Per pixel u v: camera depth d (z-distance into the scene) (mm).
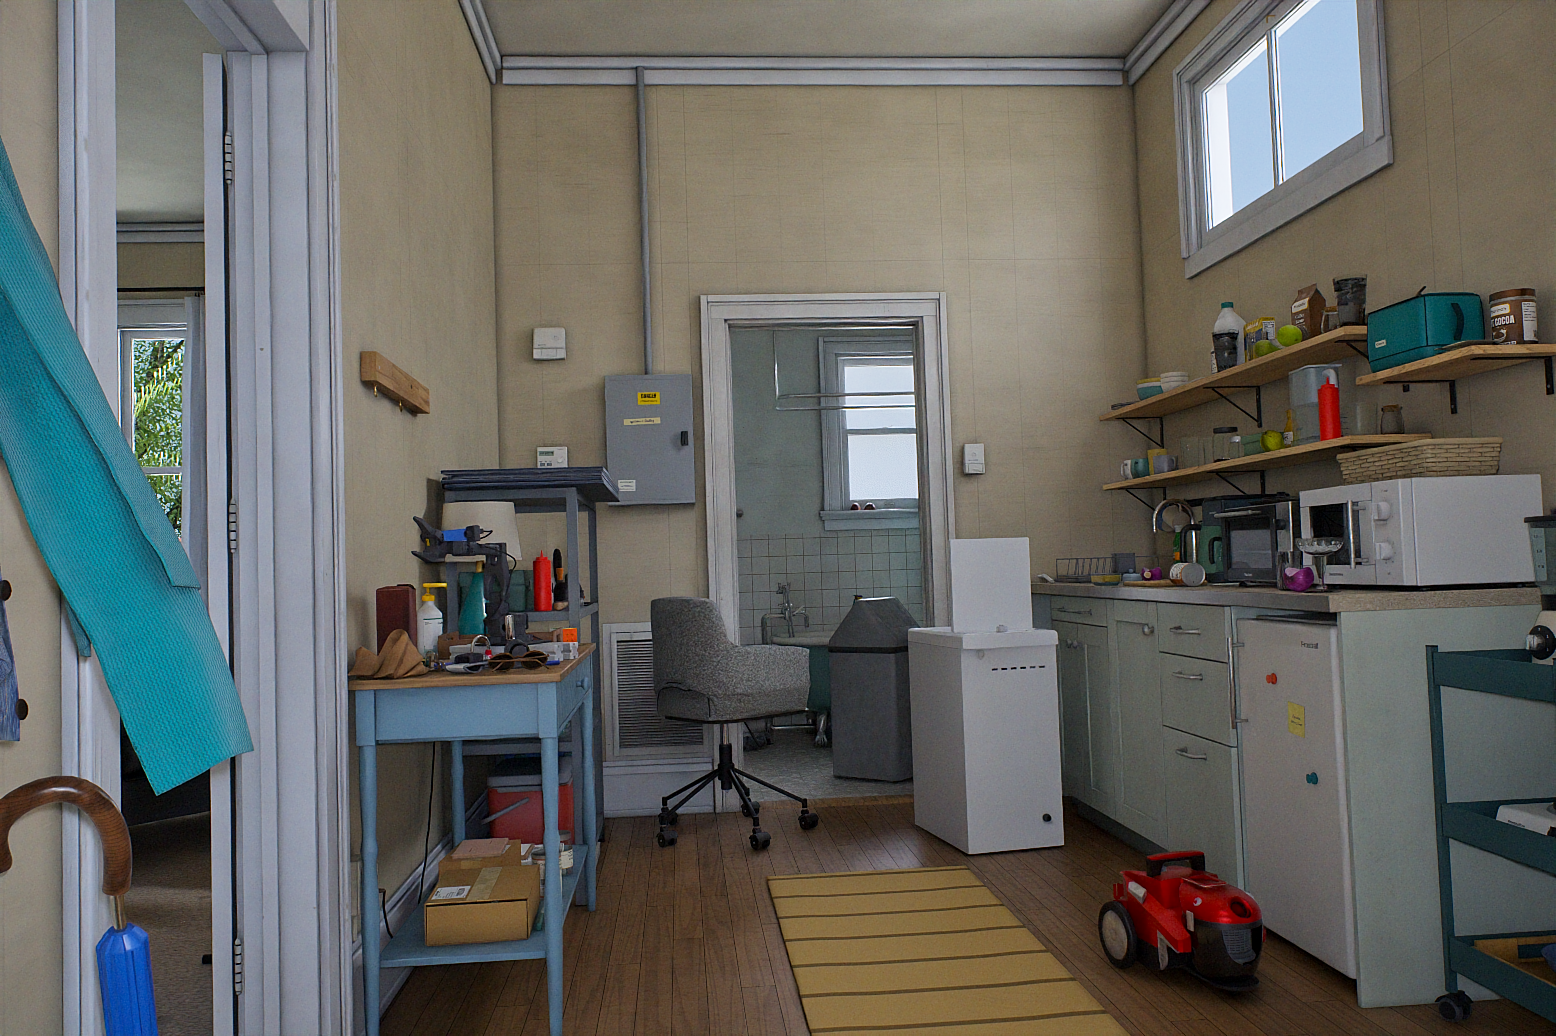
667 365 5031
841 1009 2684
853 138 5145
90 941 1399
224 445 2382
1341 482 3699
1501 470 2980
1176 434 4907
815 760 6186
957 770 4150
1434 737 2537
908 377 7587
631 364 5019
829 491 7397
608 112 5062
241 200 2406
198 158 6077
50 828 1378
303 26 2396
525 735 2602
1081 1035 2496
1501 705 2672
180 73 5064
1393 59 3373
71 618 1111
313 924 2351
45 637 1379
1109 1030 2515
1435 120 3196
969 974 2895
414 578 3307
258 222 2395
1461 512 2718
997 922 3290
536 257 5007
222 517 2373
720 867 4032
